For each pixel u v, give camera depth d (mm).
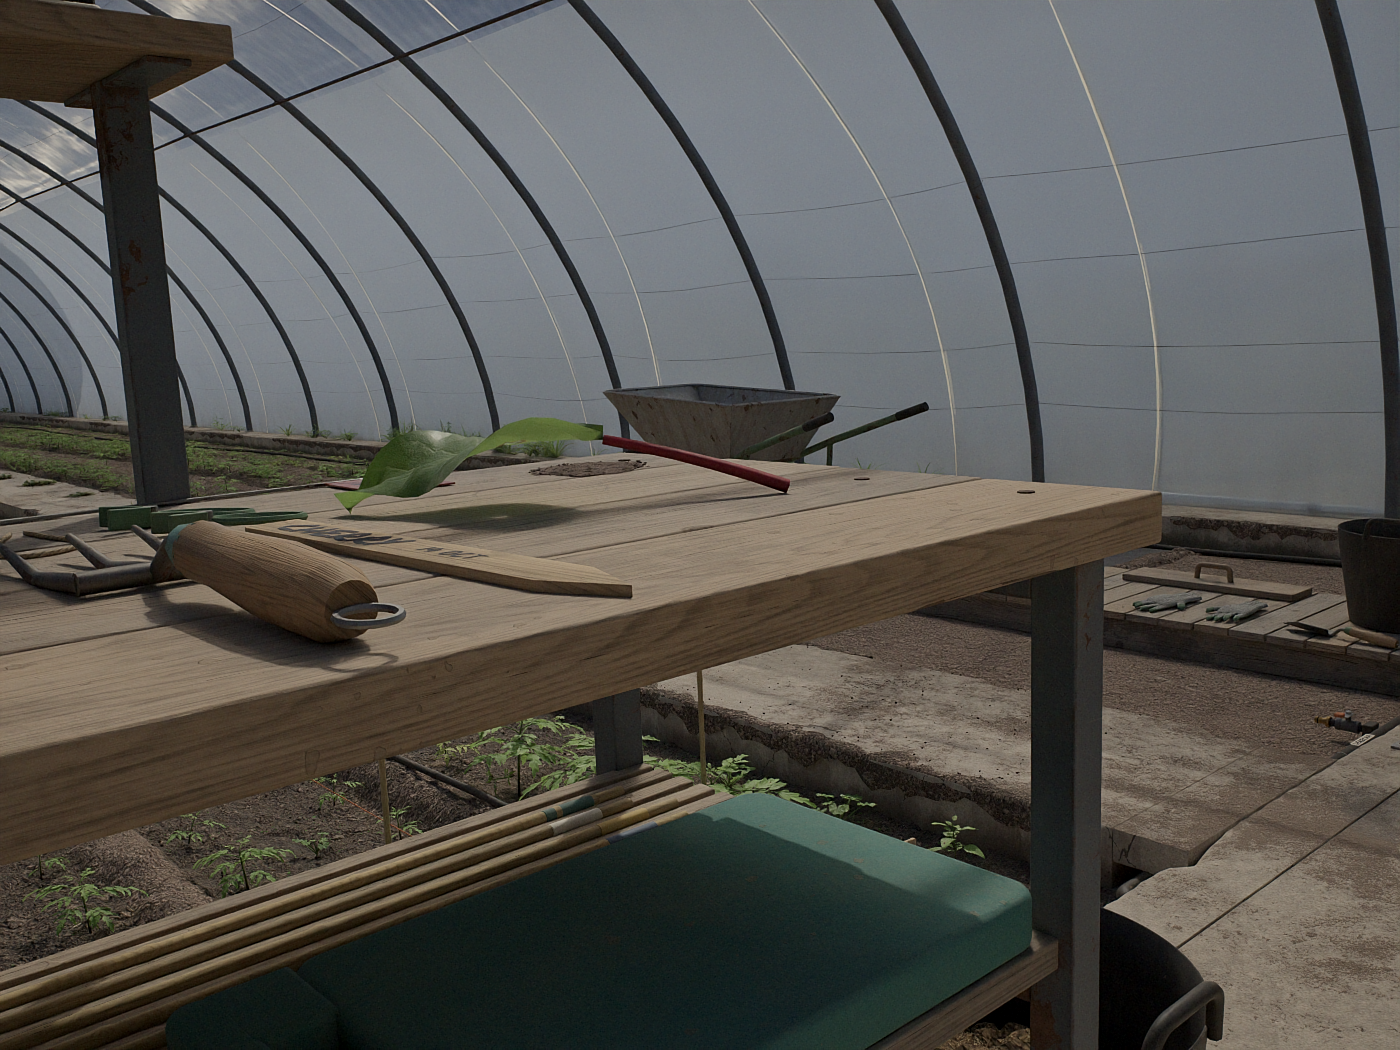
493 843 904
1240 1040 1489
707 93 6066
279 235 10275
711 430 4933
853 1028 615
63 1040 667
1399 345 4686
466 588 510
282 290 11094
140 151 798
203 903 2157
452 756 2964
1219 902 1841
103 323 15019
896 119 5521
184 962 740
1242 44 4361
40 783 327
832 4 5183
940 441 6439
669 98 6256
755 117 6014
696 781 2750
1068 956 729
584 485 846
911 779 2438
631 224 7263
